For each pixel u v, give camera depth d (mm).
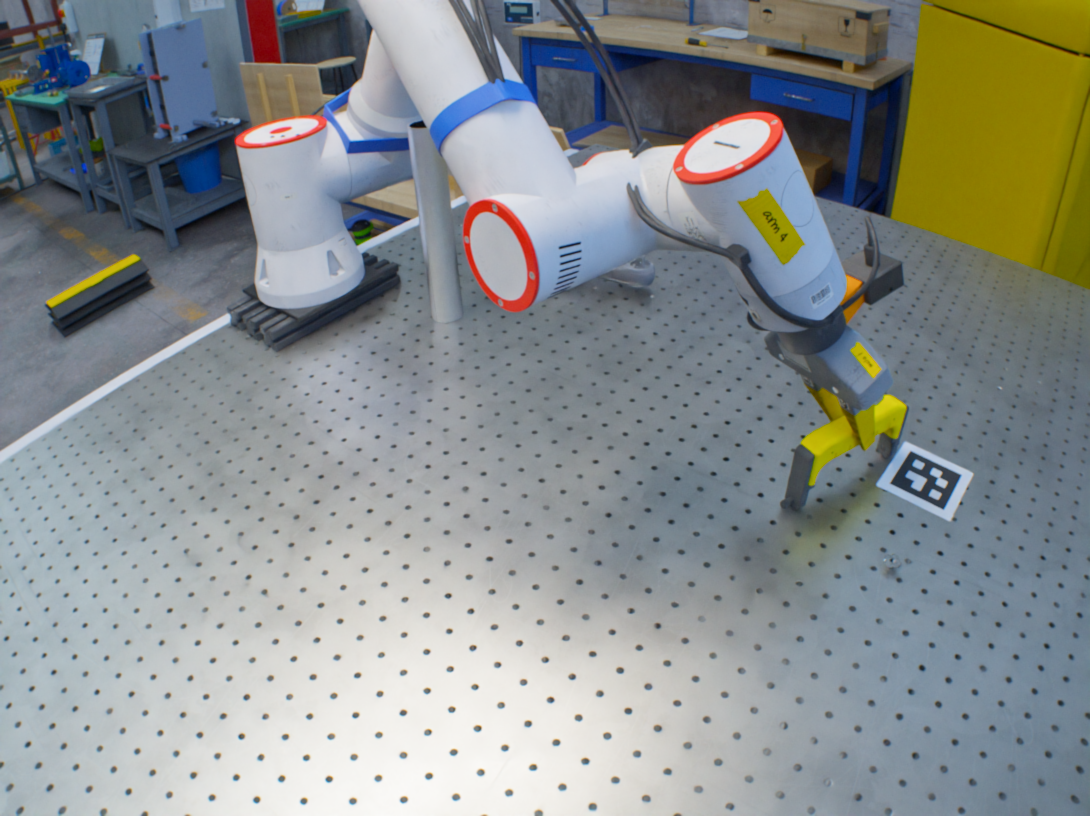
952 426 715
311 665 523
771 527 622
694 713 482
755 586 571
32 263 3482
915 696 470
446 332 899
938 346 837
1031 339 845
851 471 671
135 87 3399
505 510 656
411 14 471
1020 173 1594
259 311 908
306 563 608
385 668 522
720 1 3326
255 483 697
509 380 813
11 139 6725
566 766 455
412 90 493
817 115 3342
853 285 541
